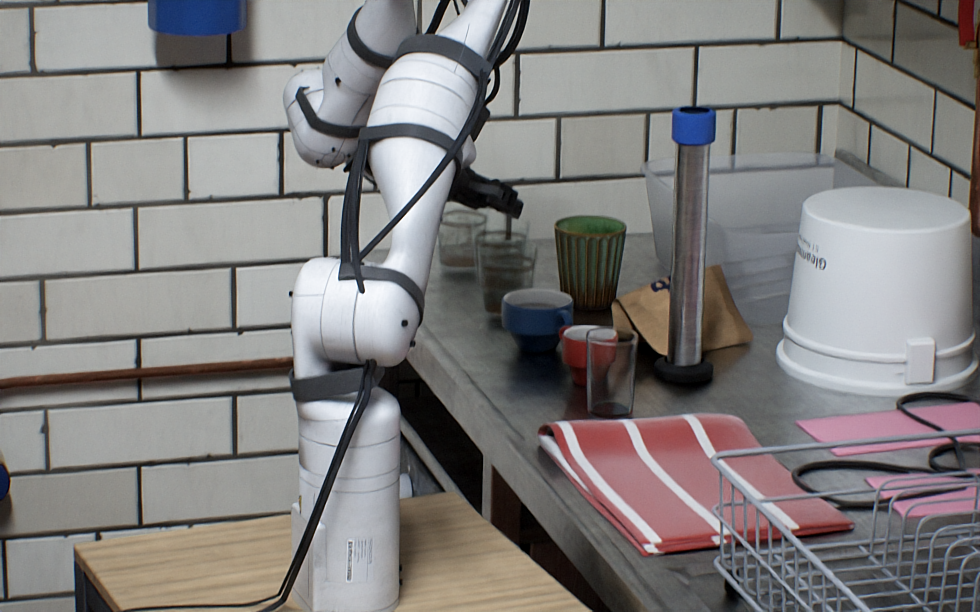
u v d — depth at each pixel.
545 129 3.544
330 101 2.775
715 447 2.793
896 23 3.451
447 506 2.750
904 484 2.718
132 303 3.460
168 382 3.505
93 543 2.640
